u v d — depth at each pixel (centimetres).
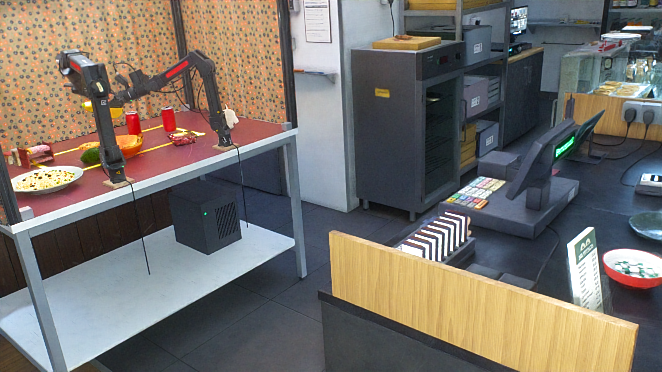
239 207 418.2
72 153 259.9
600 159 207.7
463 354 111.0
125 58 300.3
